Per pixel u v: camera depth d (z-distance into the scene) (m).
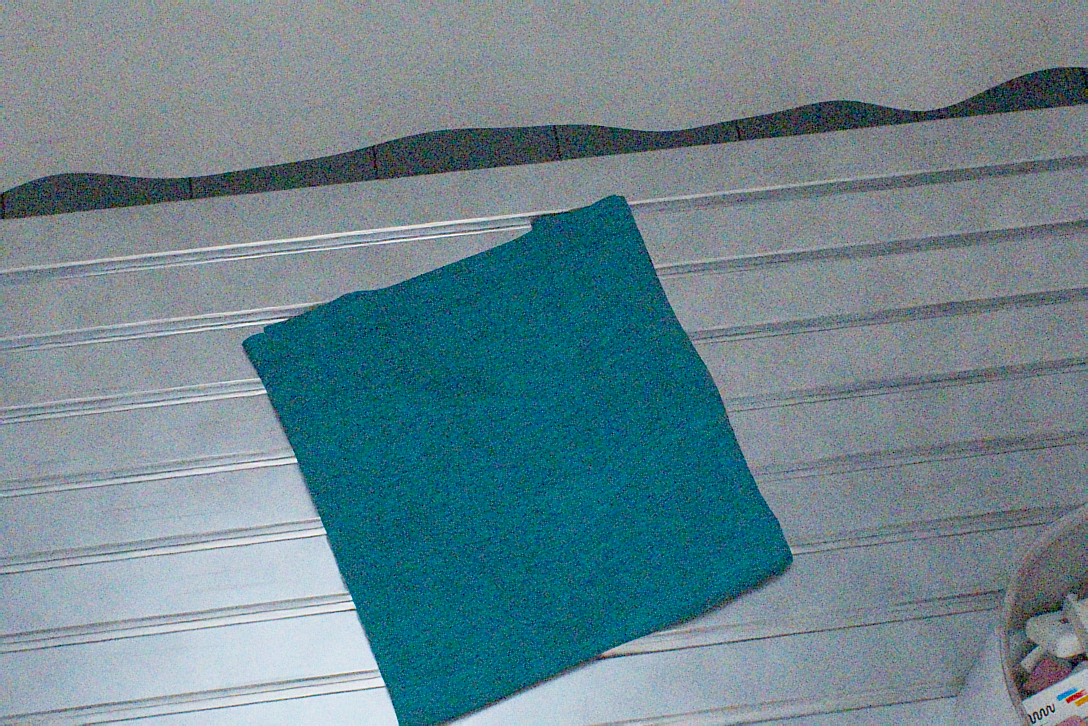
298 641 1.005
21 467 1.046
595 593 1.014
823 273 1.111
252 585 1.018
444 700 0.976
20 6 0.980
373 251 1.111
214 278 1.101
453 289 1.097
